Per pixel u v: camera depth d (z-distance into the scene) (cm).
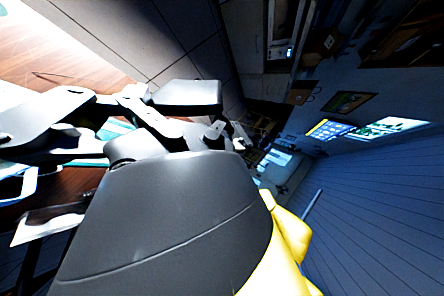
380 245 99.9
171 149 5.6
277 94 131.4
